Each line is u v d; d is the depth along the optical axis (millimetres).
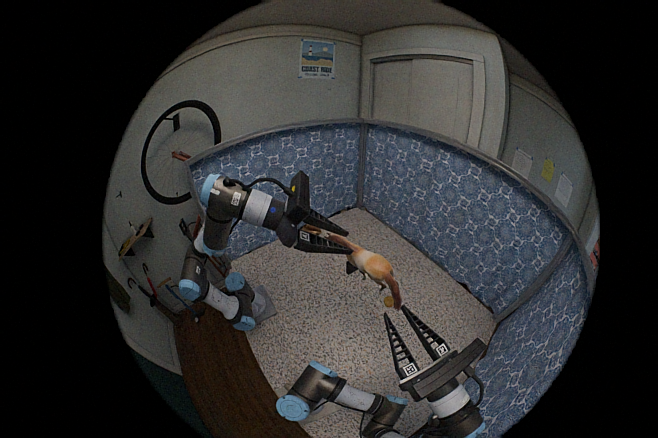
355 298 737
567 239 170
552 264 252
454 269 787
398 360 208
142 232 416
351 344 574
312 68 823
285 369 464
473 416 67
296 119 1090
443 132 882
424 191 803
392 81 942
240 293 493
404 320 650
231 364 841
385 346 565
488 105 494
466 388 322
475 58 290
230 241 782
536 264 359
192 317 1034
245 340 1062
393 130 765
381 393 408
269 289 739
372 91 1143
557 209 203
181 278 250
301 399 262
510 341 328
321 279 807
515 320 392
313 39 581
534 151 613
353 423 303
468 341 525
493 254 570
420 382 129
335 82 1028
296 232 286
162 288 796
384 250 963
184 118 444
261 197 261
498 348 381
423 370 189
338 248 348
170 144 466
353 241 1011
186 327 921
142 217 462
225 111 672
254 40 331
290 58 654
